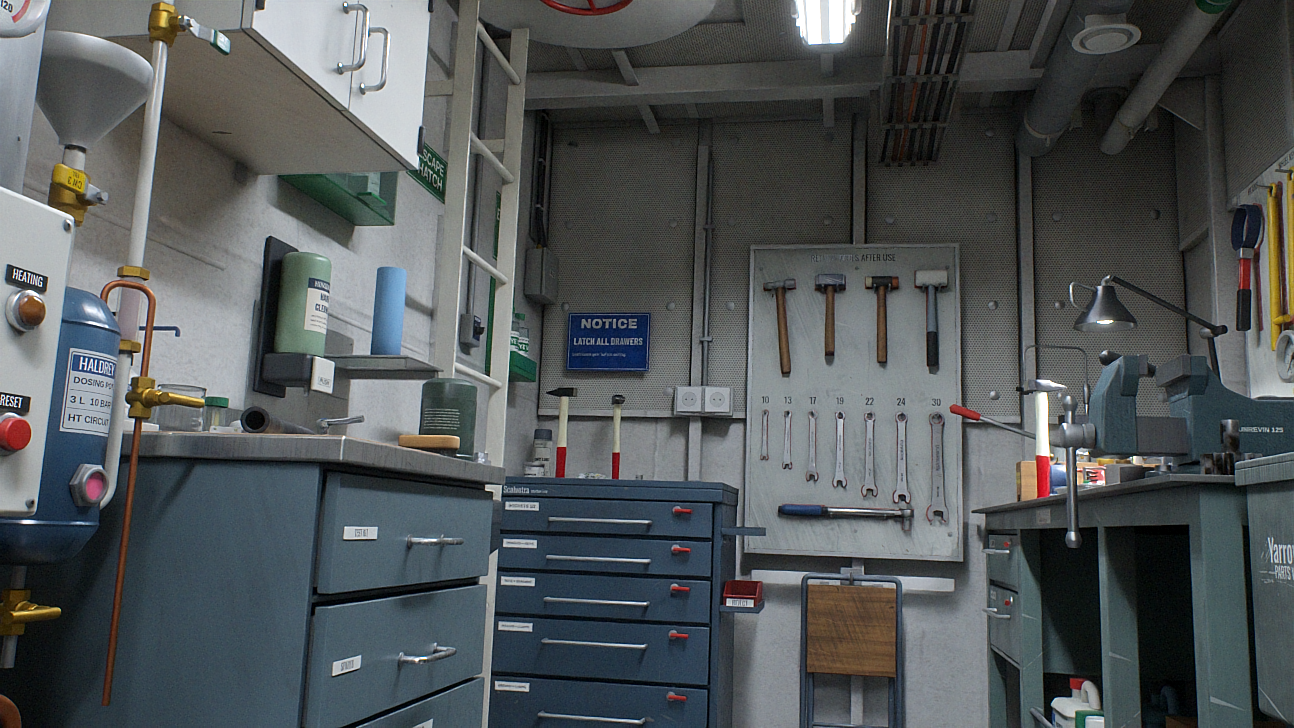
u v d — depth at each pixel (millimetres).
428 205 2719
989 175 3534
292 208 2049
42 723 1215
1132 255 3406
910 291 3444
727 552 3181
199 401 1176
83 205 1115
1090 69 2706
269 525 1204
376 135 1711
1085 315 2532
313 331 1937
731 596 2990
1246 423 1453
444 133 2819
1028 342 3381
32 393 719
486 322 3166
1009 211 3502
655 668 2975
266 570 1195
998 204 3513
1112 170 3462
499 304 2813
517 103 2903
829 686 3384
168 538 1224
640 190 3755
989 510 2928
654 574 3022
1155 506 1503
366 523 1281
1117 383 1497
